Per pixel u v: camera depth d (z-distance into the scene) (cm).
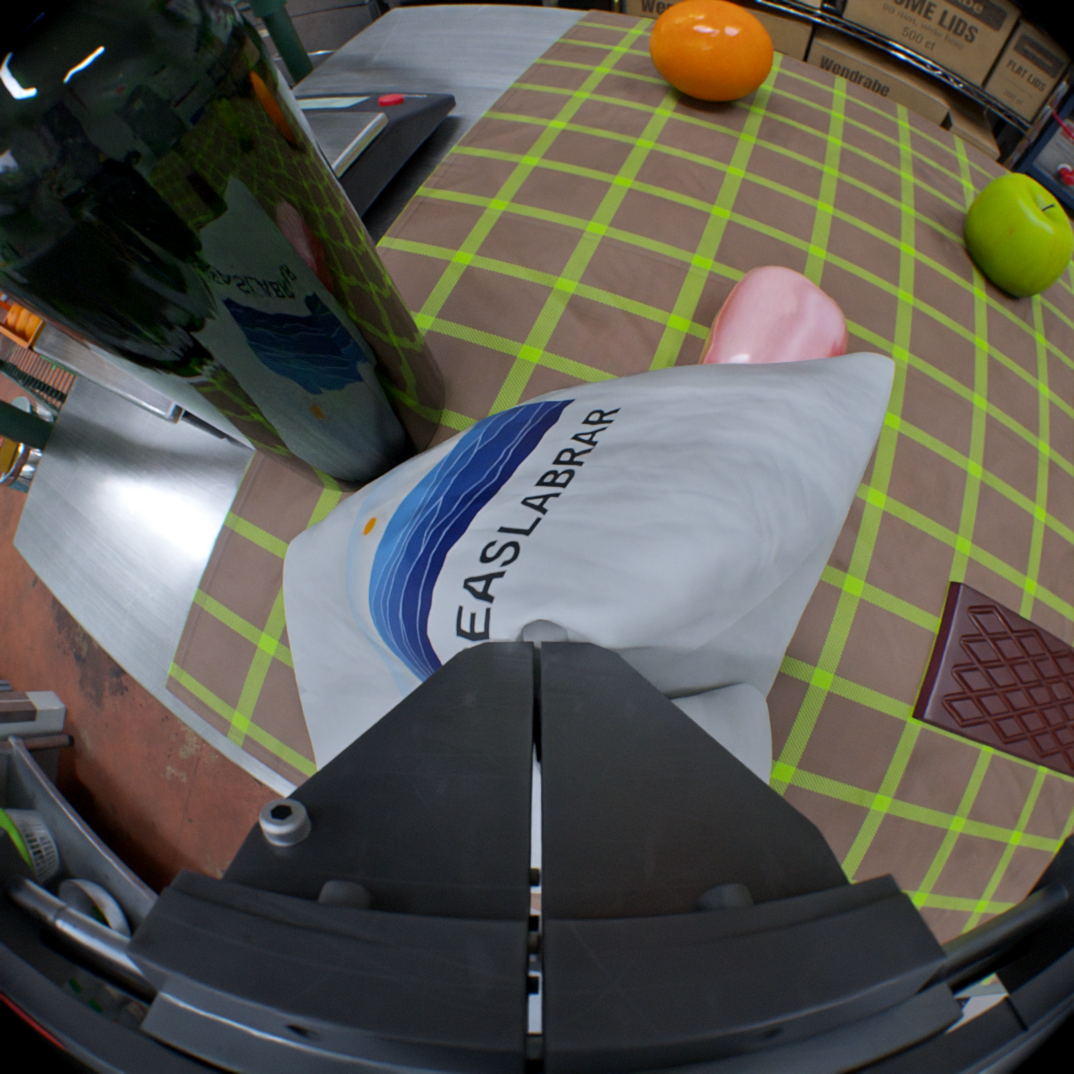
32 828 72.3
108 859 76.5
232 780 103.8
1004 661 17.0
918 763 17.4
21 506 127.1
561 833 5.4
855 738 18.0
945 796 16.8
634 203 23.4
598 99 25.5
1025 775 16.2
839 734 18.1
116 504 23.2
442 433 21.8
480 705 8.2
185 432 23.5
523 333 22.4
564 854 5.0
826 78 25.3
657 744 7.1
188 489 22.8
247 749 20.0
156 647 21.4
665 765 6.6
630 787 6.2
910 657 18.3
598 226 23.3
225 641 21.0
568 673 9.3
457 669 9.4
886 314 21.2
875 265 21.8
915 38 59.5
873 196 22.7
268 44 105.2
